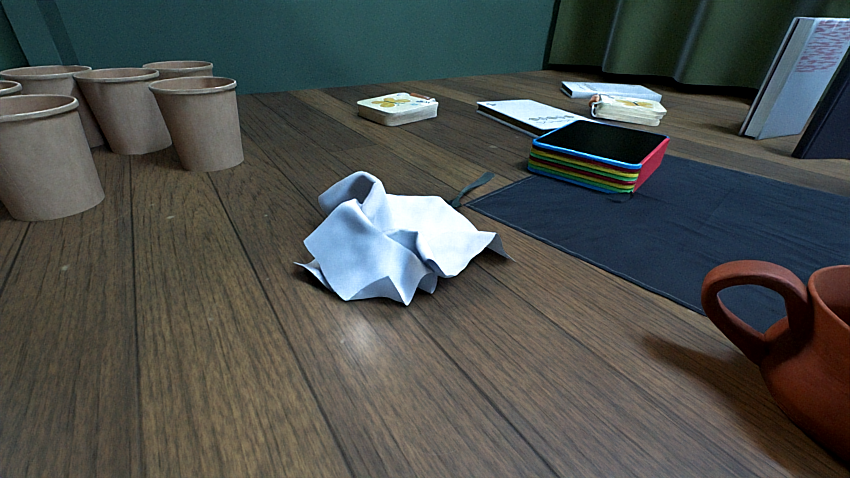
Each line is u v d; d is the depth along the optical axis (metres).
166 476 0.176
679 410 0.213
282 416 0.203
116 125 0.513
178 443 0.189
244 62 0.879
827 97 0.558
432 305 0.282
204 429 0.196
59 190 0.368
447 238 0.330
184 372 0.226
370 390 0.218
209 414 0.203
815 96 0.685
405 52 1.086
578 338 0.258
